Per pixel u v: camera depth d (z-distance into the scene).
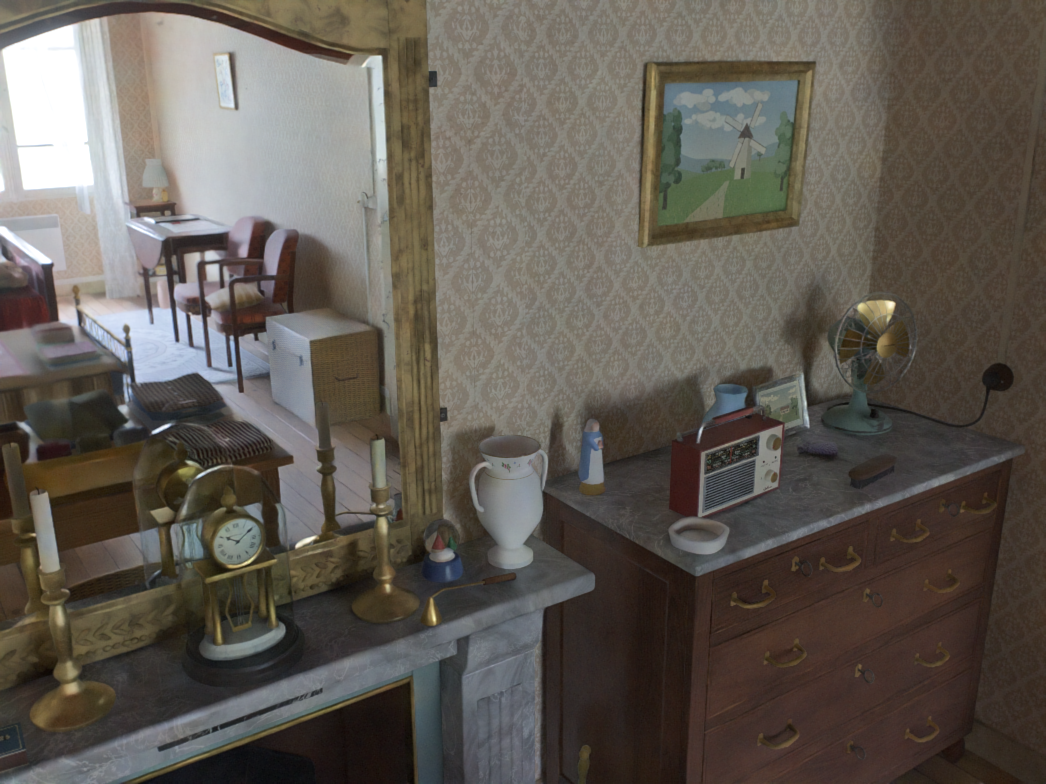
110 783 1.559
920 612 2.471
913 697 2.557
